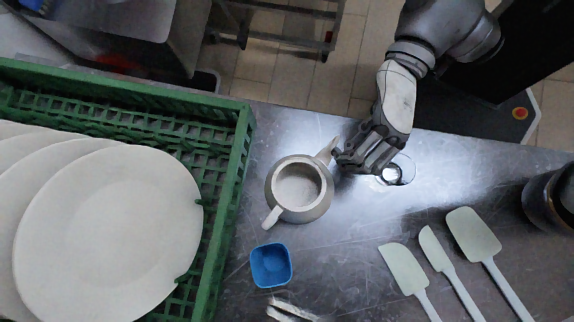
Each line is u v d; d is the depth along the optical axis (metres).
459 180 0.605
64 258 0.439
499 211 0.591
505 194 0.596
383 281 0.583
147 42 0.718
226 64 1.638
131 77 0.686
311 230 0.607
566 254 0.574
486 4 1.594
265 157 0.637
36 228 0.404
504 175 0.601
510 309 0.564
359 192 0.613
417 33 0.431
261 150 0.640
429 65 0.439
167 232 0.558
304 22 1.647
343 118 0.640
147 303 0.527
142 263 0.526
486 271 0.576
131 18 0.721
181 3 0.744
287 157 0.568
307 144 0.636
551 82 1.510
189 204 0.580
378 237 0.597
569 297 0.563
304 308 0.584
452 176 0.607
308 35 1.634
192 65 0.858
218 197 0.614
